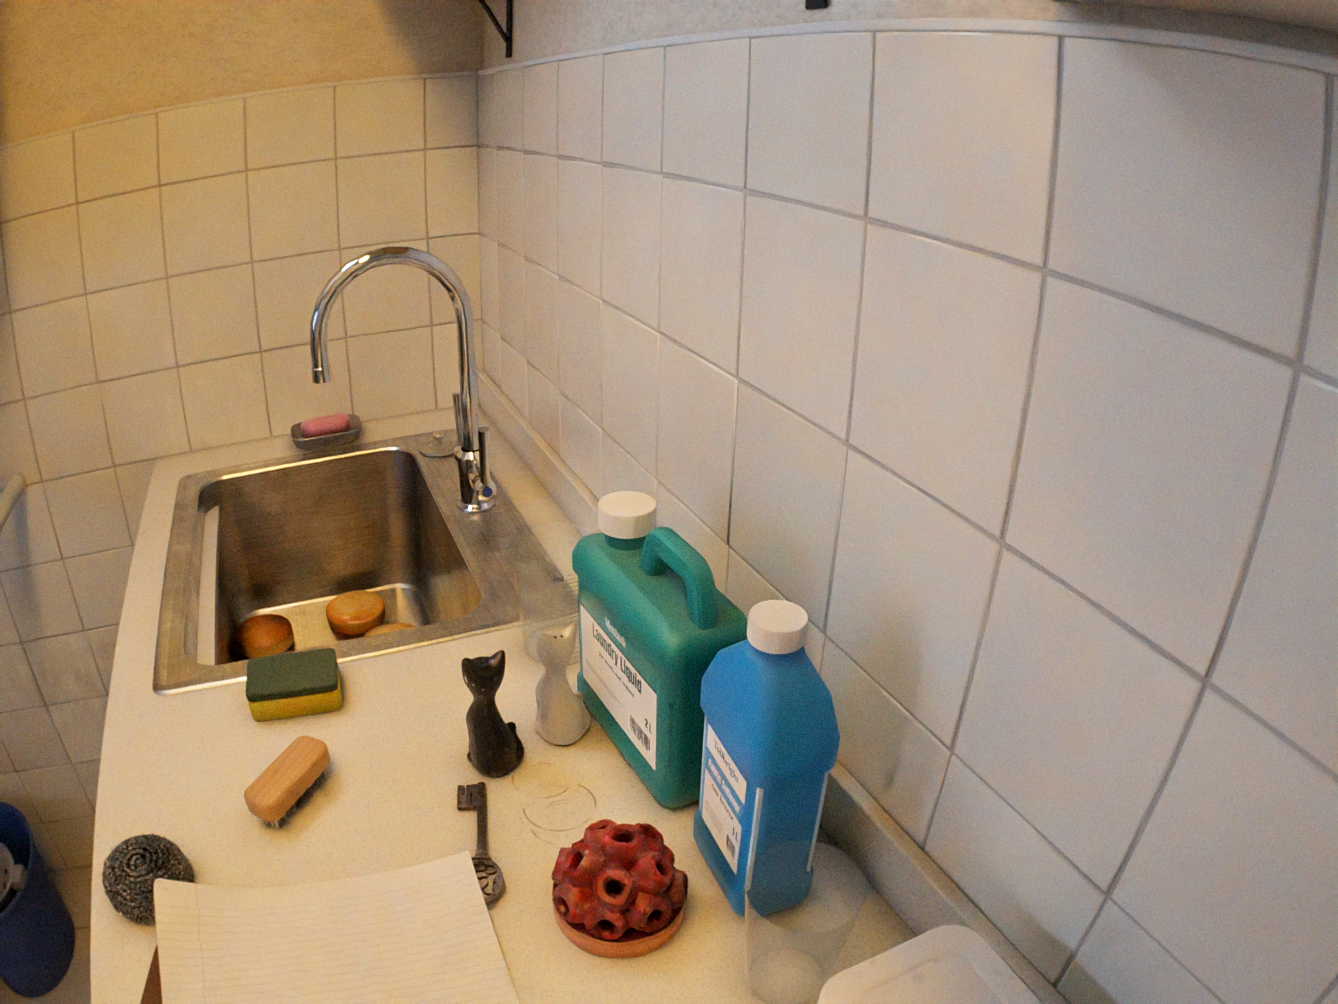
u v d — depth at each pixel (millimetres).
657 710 656
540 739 766
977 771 510
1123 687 394
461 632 907
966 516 493
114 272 1171
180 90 1115
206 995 471
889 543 566
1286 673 300
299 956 521
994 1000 408
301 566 1360
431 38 1269
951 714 529
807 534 659
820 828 671
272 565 1336
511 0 1136
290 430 1371
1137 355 360
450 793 696
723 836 589
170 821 621
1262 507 308
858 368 565
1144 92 317
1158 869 374
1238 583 324
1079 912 430
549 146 1045
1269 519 304
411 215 1373
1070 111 361
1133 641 386
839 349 582
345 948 535
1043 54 365
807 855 571
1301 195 258
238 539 1295
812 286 596
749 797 535
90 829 1498
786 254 618
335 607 1329
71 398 1209
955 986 421
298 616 1346
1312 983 271
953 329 475
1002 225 423
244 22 1117
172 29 1063
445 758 735
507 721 786
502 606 959
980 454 473
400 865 617
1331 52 230
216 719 751
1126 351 366
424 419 1483
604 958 551
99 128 1064
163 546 1050
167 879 533
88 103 1045
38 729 1370
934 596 531
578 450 1122
